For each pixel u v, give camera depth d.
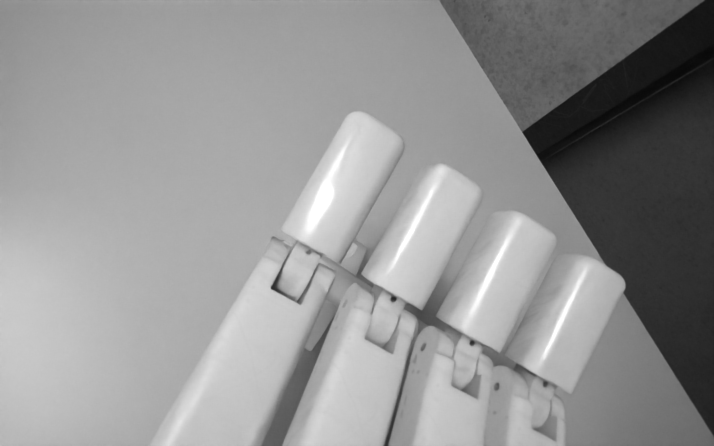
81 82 0.132
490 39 0.664
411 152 0.181
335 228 0.071
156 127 0.136
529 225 0.078
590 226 0.763
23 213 0.111
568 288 0.081
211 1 0.168
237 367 0.059
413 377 0.078
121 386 0.105
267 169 0.148
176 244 0.124
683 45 0.456
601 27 0.526
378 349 0.069
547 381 0.082
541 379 0.081
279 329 0.064
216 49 0.159
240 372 0.059
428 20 0.227
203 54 0.156
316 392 0.064
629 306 0.202
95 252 0.115
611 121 0.671
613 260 0.748
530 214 0.198
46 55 0.131
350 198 0.072
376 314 0.074
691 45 0.450
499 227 0.080
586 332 0.080
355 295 0.075
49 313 0.105
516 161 0.210
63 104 0.127
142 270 0.118
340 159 0.072
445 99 0.206
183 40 0.154
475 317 0.076
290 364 0.063
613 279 0.081
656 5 0.472
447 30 0.231
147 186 0.128
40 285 0.106
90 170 0.123
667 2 0.463
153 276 0.118
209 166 0.139
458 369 0.077
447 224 0.075
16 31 0.130
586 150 0.721
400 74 0.199
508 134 0.216
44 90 0.126
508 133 0.217
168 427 0.053
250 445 0.055
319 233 0.071
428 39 0.220
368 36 0.200
